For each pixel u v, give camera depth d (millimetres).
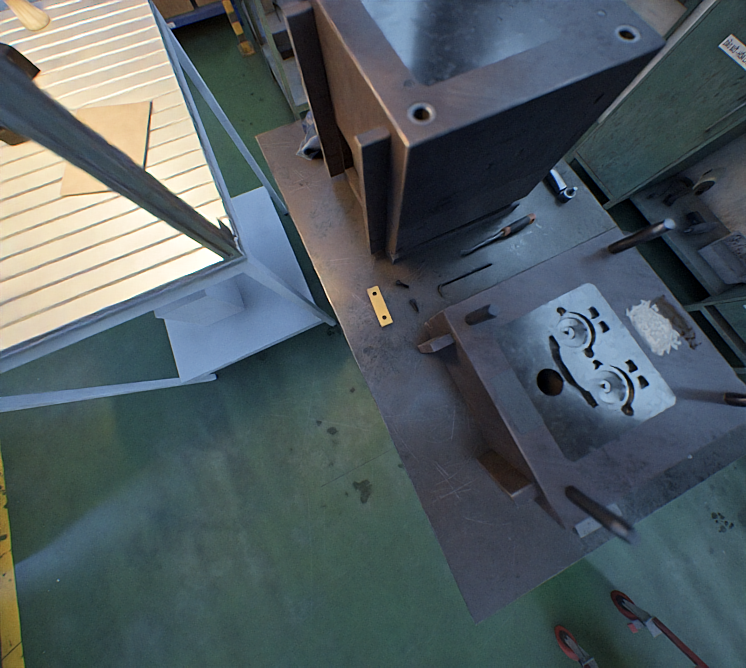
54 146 174
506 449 375
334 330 1251
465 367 385
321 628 969
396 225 392
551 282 375
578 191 599
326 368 1206
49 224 391
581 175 1466
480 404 398
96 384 1193
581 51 268
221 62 1699
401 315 528
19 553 1032
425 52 269
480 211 491
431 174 300
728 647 950
